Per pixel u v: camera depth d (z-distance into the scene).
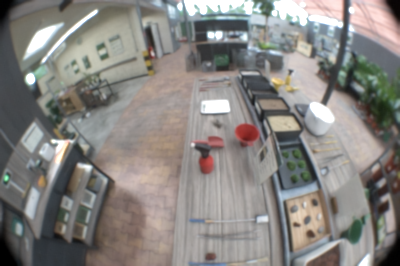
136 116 2.576
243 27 3.186
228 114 0.862
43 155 0.638
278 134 0.580
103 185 1.312
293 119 0.639
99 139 2.205
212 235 0.384
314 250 0.209
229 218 0.425
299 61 4.845
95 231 0.888
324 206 0.320
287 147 0.593
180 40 6.460
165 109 2.609
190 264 0.302
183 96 2.895
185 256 0.327
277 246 0.298
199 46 3.768
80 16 1.790
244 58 3.416
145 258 0.824
